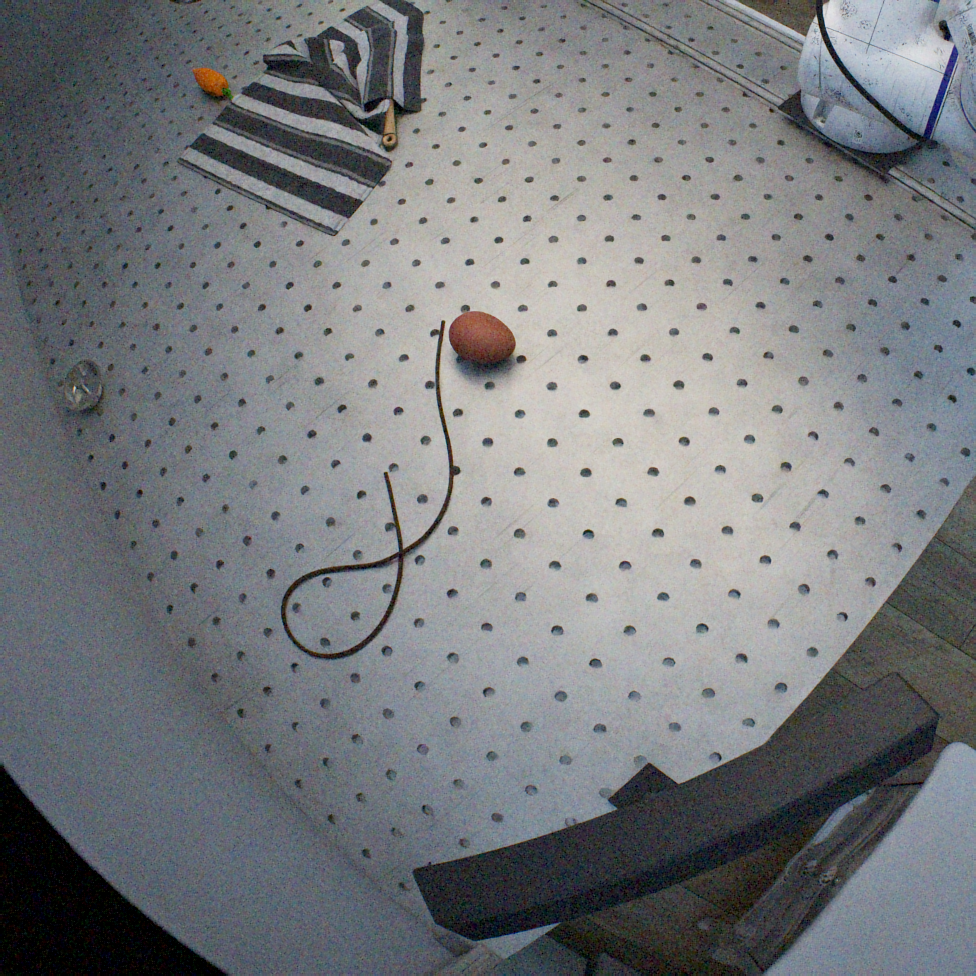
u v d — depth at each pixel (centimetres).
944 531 164.4
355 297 95.9
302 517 77.1
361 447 83.3
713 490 83.4
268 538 74.9
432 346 92.4
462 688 67.5
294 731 61.1
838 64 69.6
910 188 111.6
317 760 59.5
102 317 90.1
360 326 93.3
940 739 133.3
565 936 101.4
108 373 84.7
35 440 62.3
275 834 43.6
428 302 96.2
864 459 86.3
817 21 72.2
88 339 87.5
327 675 66.1
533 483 82.6
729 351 94.4
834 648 72.5
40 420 68.7
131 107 118.3
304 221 102.9
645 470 84.4
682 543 79.4
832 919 60.2
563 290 98.6
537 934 49.7
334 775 58.8
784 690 70.6
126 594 61.1
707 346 94.7
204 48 128.9
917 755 20.5
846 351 95.2
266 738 59.8
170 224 101.5
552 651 71.1
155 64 126.4
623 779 62.8
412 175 109.4
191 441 80.8
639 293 98.9
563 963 80.6
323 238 101.5
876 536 80.5
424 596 73.4
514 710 66.6
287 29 131.9
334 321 93.5
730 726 67.0
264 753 58.5
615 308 97.3
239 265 97.7
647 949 100.5
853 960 55.3
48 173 107.3
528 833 58.0
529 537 78.7
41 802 12.2
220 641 65.9
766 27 131.8
